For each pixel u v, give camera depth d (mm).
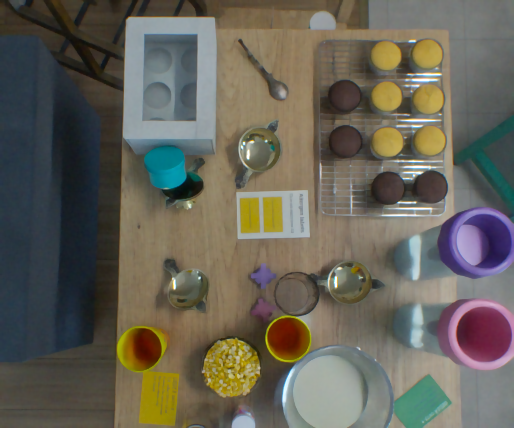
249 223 889
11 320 1038
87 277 1442
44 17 1224
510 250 642
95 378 1608
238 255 887
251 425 769
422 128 852
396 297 879
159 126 817
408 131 887
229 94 913
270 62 918
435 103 851
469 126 1676
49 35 1711
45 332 1141
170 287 851
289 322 873
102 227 1651
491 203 1653
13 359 1032
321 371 837
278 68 917
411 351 871
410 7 1714
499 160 1666
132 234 891
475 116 1679
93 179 1496
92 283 1496
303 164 901
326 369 837
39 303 1104
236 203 895
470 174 1662
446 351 651
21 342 1035
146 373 868
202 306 803
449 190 896
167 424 860
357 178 880
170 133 816
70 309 1300
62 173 1230
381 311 877
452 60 1697
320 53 919
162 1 1720
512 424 1590
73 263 1314
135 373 870
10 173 1066
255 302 880
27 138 1072
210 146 854
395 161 884
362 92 913
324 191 897
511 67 1694
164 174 811
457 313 635
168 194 851
